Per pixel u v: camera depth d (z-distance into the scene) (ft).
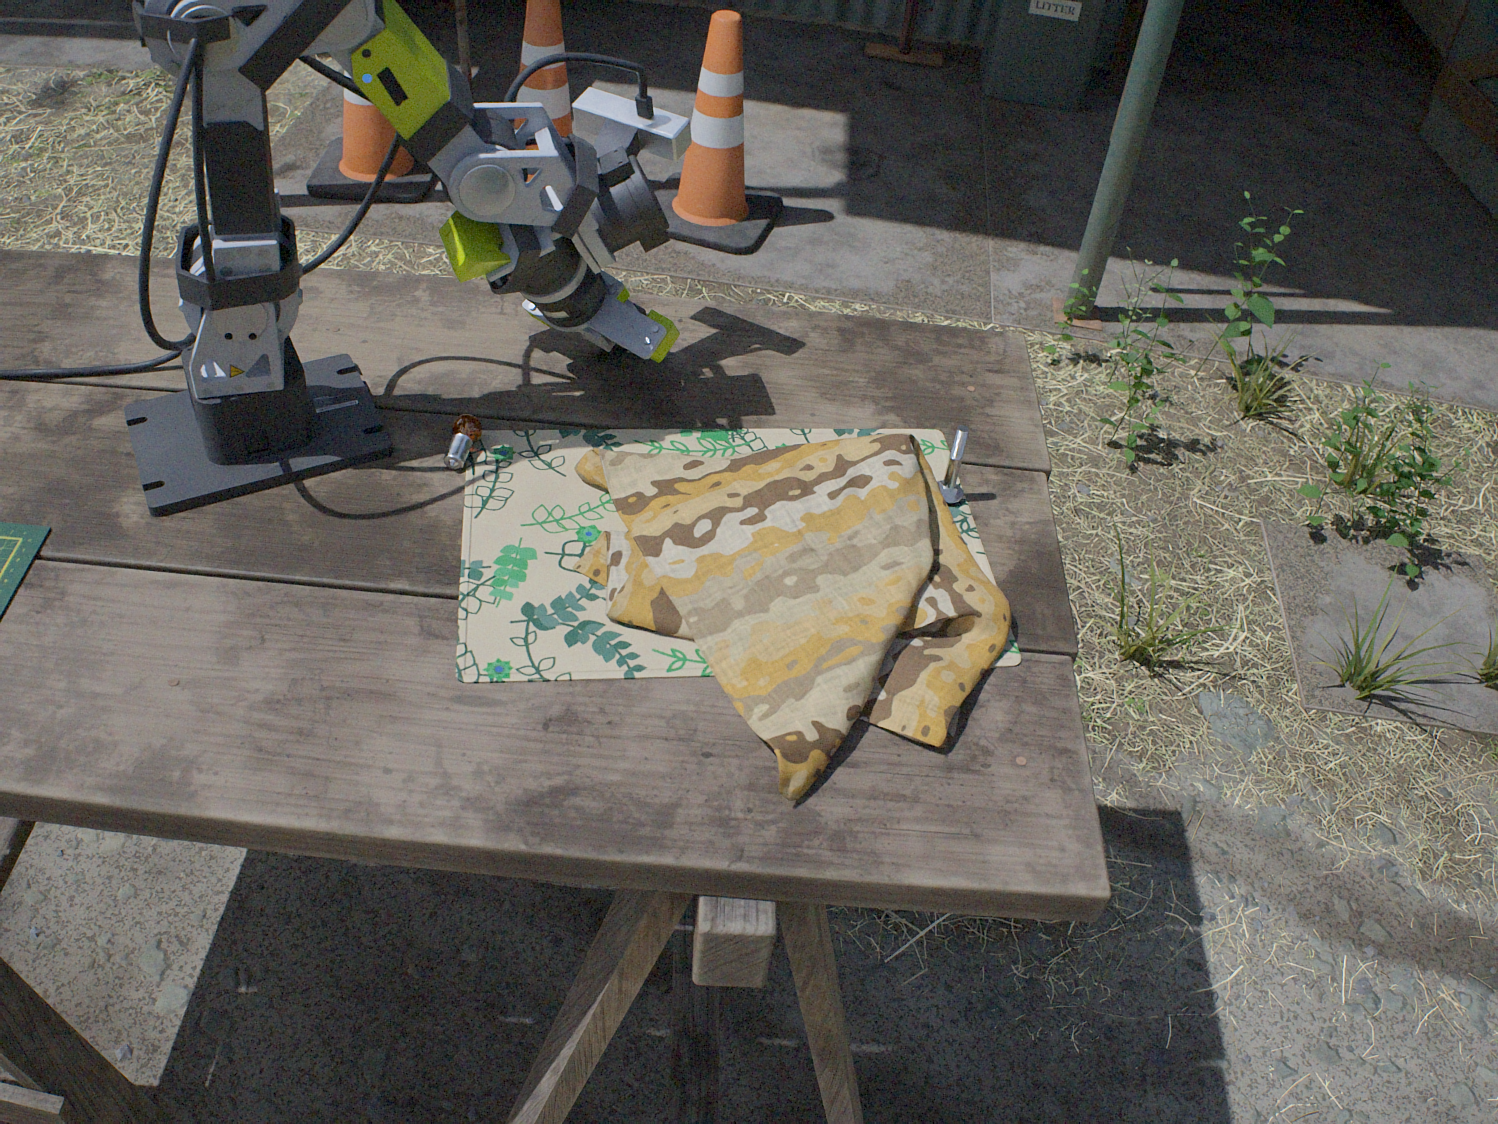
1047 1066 4.964
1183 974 5.303
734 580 2.814
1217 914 5.528
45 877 5.085
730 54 8.282
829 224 9.336
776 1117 4.728
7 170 9.071
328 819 2.383
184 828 2.392
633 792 2.498
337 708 2.568
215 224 2.606
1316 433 7.942
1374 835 5.903
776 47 11.589
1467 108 10.956
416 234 8.751
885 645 2.685
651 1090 4.758
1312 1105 4.909
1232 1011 5.193
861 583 2.796
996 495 3.227
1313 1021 5.182
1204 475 7.691
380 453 3.095
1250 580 7.088
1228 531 7.367
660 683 2.698
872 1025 5.031
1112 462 7.709
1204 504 7.518
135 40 10.794
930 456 3.300
